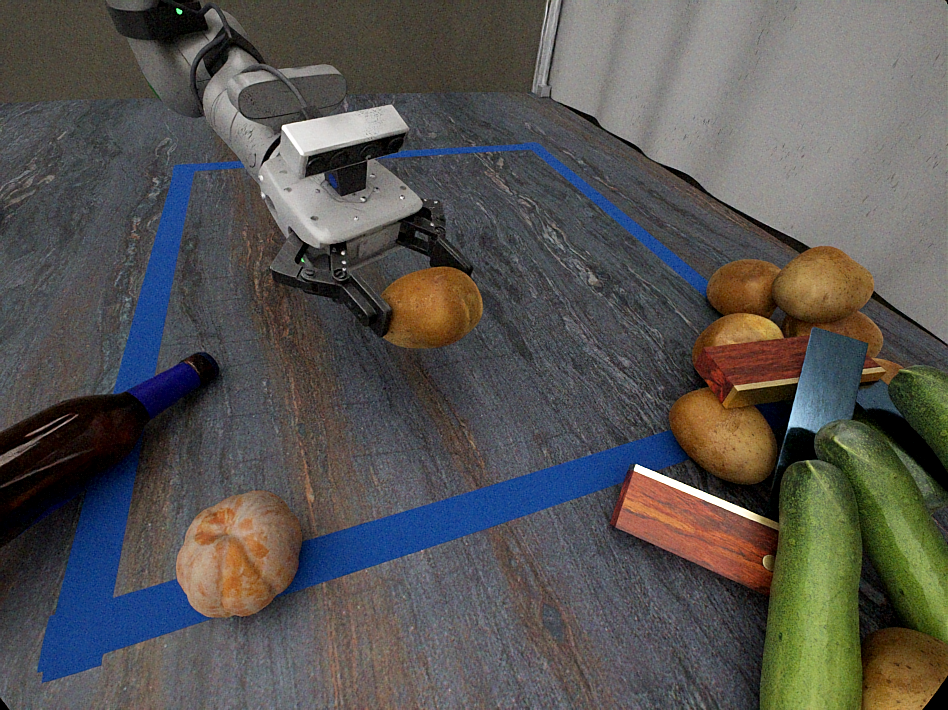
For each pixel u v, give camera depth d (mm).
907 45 496
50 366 374
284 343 416
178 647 239
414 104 1016
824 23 560
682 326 484
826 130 591
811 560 238
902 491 249
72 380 365
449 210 640
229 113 346
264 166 320
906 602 253
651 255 593
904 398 281
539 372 415
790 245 728
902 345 491
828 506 243
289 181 313
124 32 346
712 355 330
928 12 467
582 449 356
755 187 693
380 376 396
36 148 689
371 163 352
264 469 320
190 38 371
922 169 506
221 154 726
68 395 353
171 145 737
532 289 512
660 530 286
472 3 1608
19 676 221
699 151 793
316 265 333
